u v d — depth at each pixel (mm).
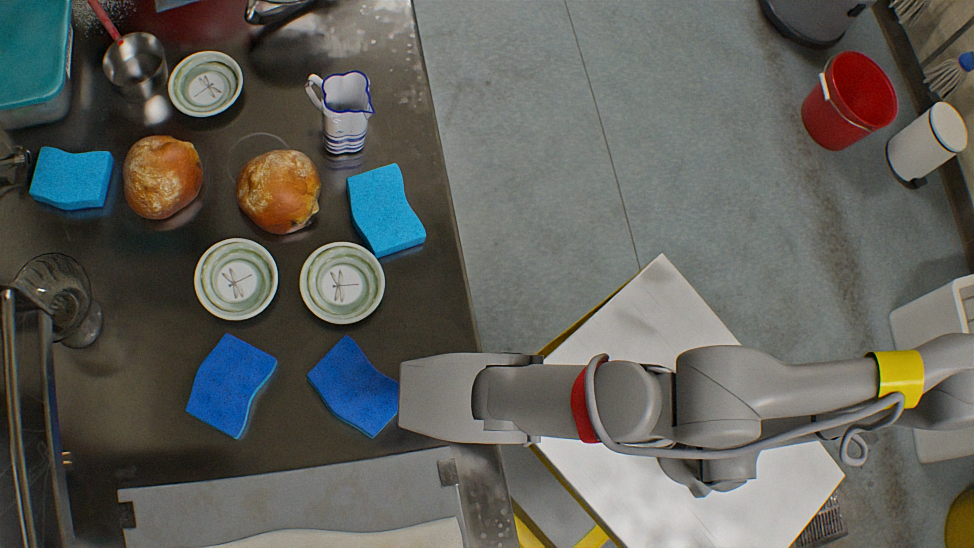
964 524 1795
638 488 926
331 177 934
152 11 967
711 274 2013
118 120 911
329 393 828
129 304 845
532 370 674
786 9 2208
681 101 2172
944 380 525
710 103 2189
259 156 879
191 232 884
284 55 976
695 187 2088
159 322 845
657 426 574
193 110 918
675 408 581
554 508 1511
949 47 2139
